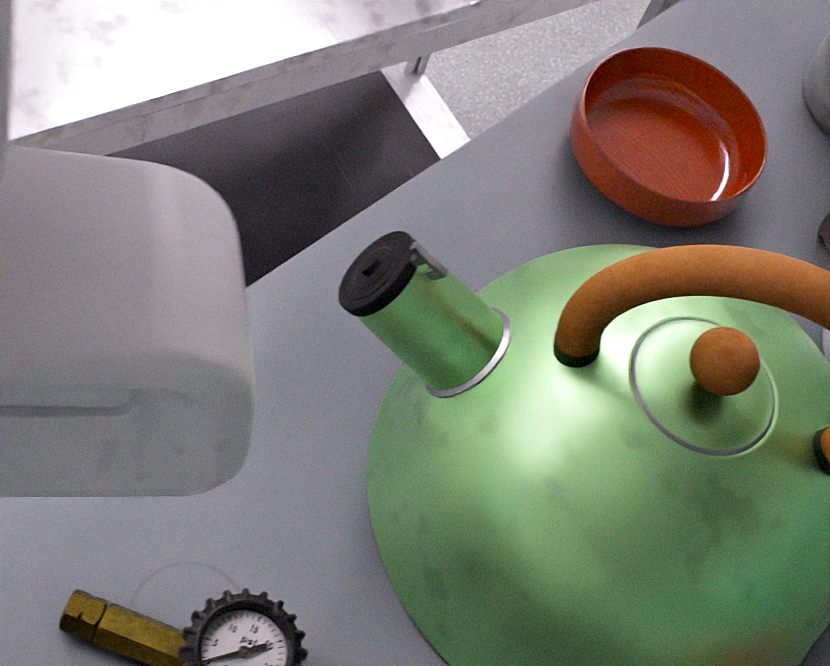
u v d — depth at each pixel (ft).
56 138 3.076
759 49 2.931
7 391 0.794
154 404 0.894
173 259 0.855
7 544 1.975
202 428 0.909
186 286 0.847
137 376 0.813
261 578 2.038
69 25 3.210
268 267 4.884
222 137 5.147
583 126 2.526
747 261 1.647
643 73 2.722
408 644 2.037
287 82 3.411
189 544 2.040
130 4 3.290
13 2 0.663
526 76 6.839
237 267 0.913
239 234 4.930
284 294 2.315
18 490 0.963
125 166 0.888
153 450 0.947
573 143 2.574
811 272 1.641
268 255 4.911
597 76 2.642
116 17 3.257
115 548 2.010
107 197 0.868
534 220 2.531
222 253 0.892
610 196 2.530
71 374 0.795
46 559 1.977
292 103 5.316
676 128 2.709
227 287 0.878
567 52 6.999
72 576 1.972
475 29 3.697
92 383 0.808
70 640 1.923
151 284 0.837
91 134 3.147
